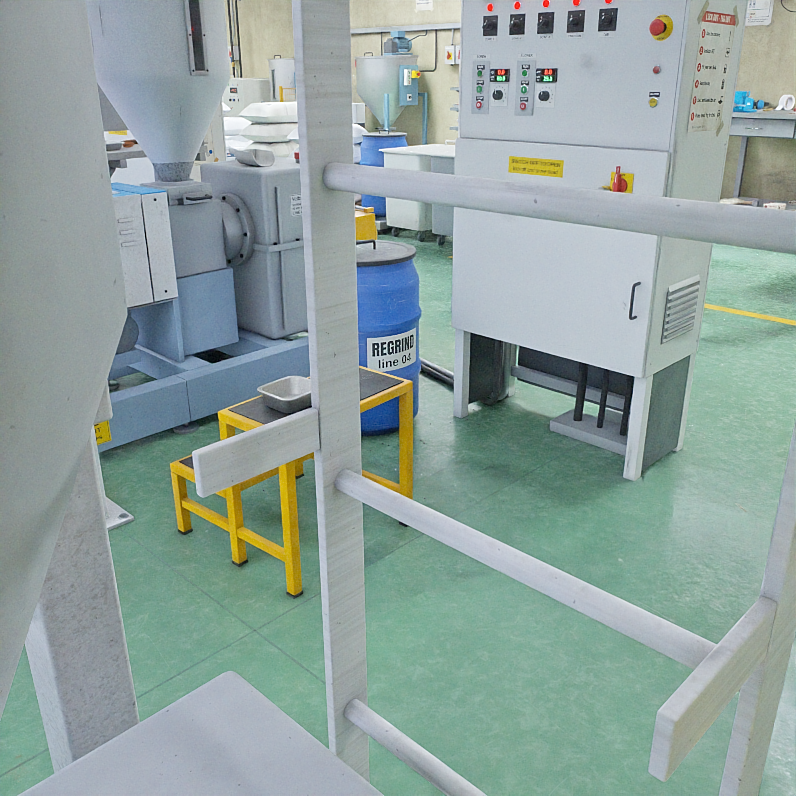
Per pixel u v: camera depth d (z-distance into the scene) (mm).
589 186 2294
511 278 2582
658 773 383
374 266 2589
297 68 606
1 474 289
